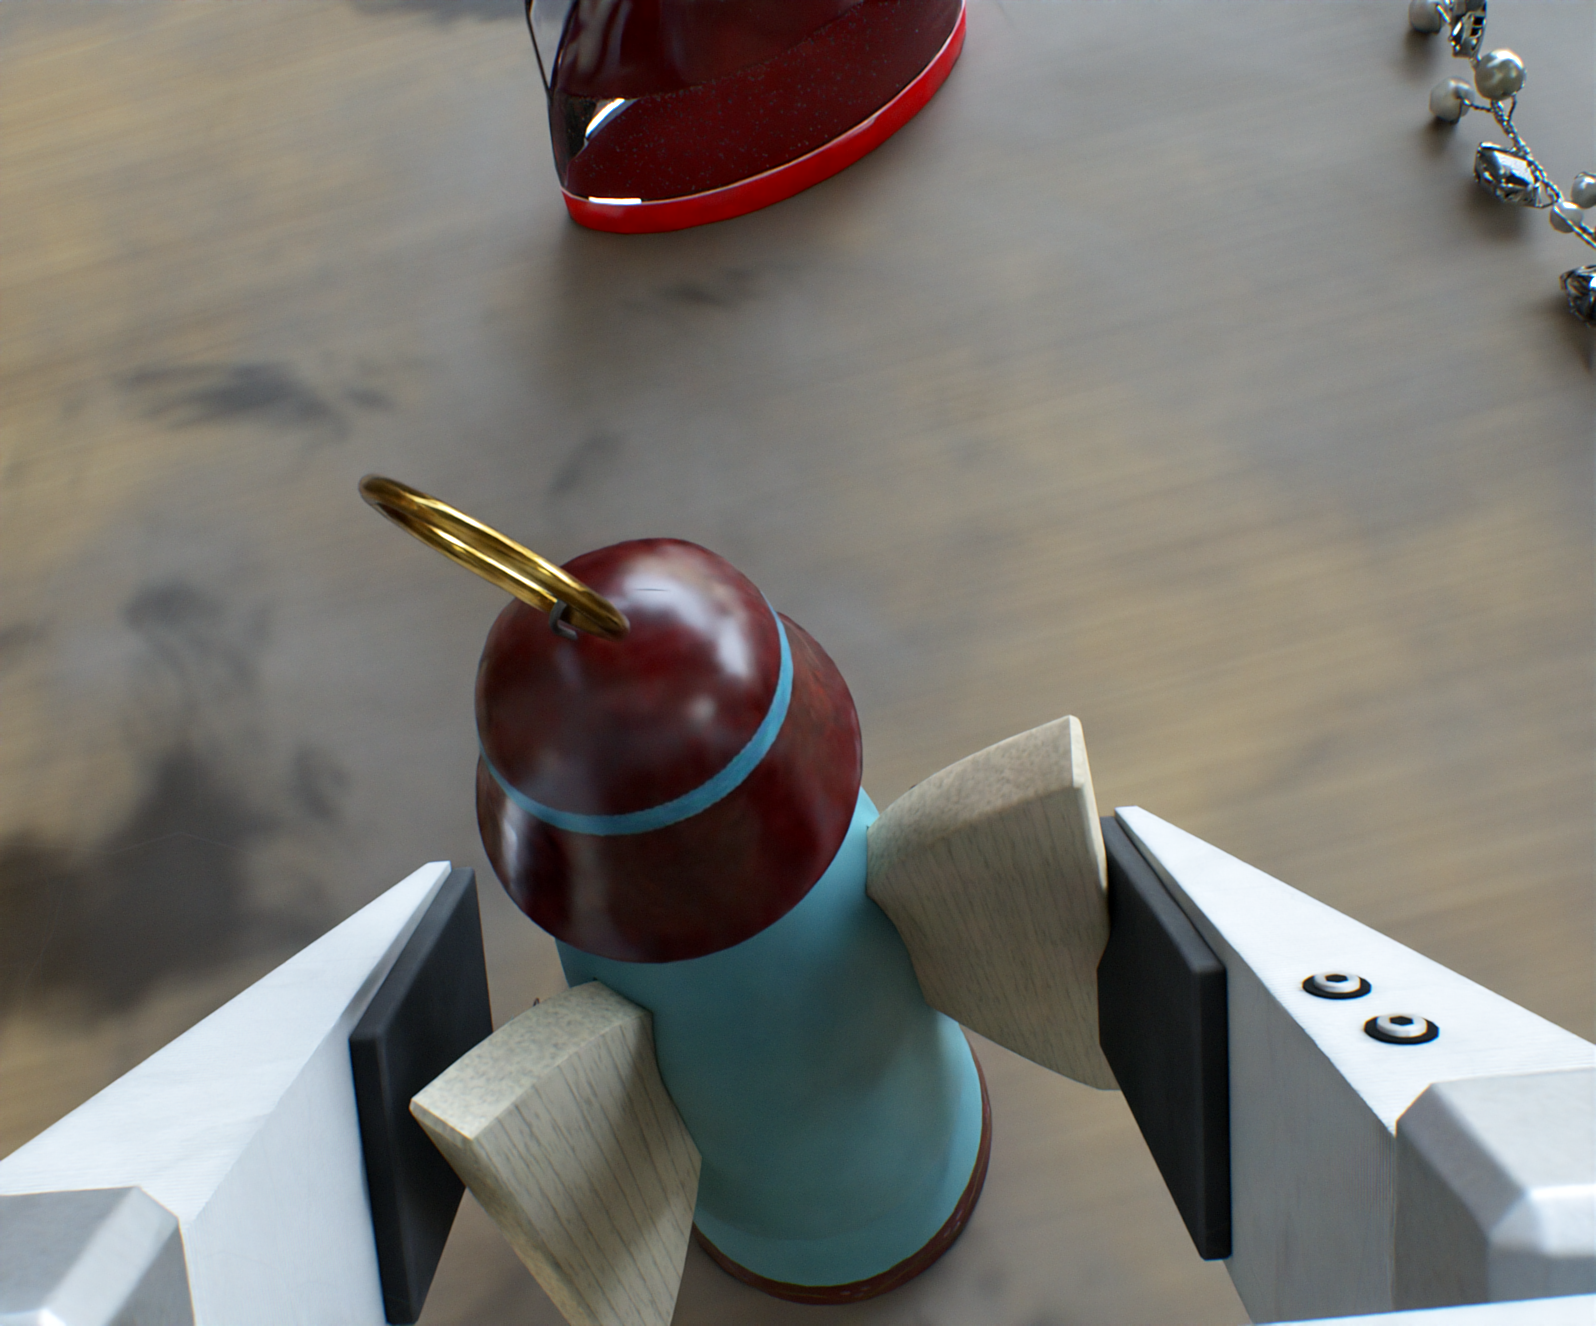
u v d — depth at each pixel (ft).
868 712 0.696
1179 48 0.852
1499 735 0.655
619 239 0.840
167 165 0.911
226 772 0.723
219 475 0.802
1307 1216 0.272
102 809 0.723
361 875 0.691
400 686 0.732
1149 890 0.359
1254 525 0.714
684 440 0.775
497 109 0.896
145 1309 0.204
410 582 0.758
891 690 0.700
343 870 0.694
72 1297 0.192
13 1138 0.657
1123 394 0.755
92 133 0.932
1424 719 0.663
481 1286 0.607
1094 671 0.692
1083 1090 0.612
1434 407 0.731
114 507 0.801
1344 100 0.821
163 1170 0.247
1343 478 0.720
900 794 0.677
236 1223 0.247
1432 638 0.679
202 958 0.683
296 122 0.913
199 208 0.891
